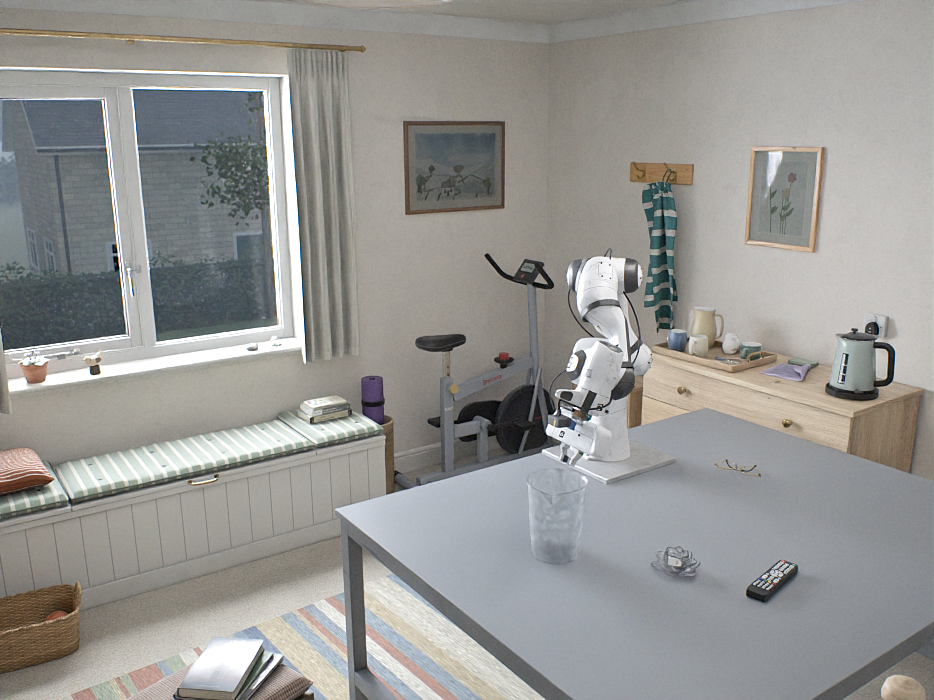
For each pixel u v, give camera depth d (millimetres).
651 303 4053
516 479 2621
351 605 2456
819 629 1811
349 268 4033
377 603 3285
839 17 3184
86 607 3246
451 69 4245
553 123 4622
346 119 3859
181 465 3401
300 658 2938
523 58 4480
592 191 4447
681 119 3887
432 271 4427
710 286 3892
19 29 3064
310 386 4156
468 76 4310
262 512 3611
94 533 3218
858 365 2957
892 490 2515
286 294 4161
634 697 1598
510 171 4582
